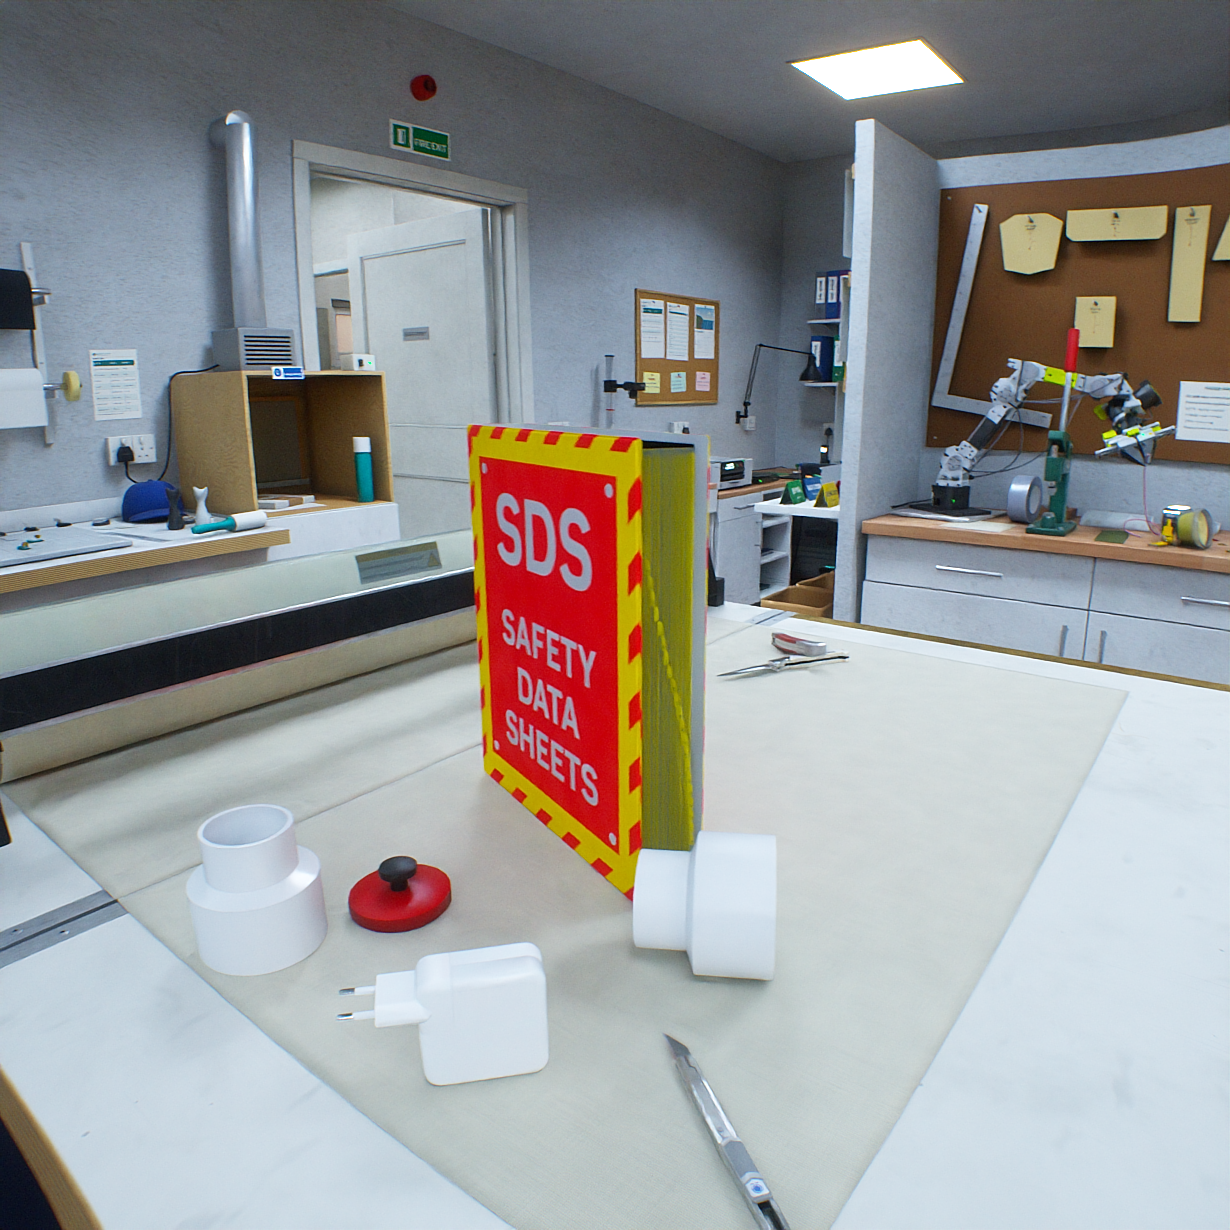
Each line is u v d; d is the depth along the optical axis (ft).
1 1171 1.638
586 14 10.418
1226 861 1.997
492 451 2.180
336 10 9.422
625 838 1.871
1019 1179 1.176
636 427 15.176
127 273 8.151
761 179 17.337
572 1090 1.370
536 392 13.051
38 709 2.005
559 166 12.744
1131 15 10.197
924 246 8.336
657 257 14.966
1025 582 7.185
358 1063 1.417
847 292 7.801
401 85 10.323
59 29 7.445
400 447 14.467
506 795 2.395
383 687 3.273
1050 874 1.989
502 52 11.504
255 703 3.003
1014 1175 1.183
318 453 9.915
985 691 3.208
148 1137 1.247
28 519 7.671
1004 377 8.338
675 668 1.817
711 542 14.479
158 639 2.273
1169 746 2.690
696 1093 1.344
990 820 2.244
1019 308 8.121
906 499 8.901
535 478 1.999
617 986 1.624
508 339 12.710
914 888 1.940
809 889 1.941
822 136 15.930
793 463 19.245
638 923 1.593
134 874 1.969
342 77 9.655
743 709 3.033
